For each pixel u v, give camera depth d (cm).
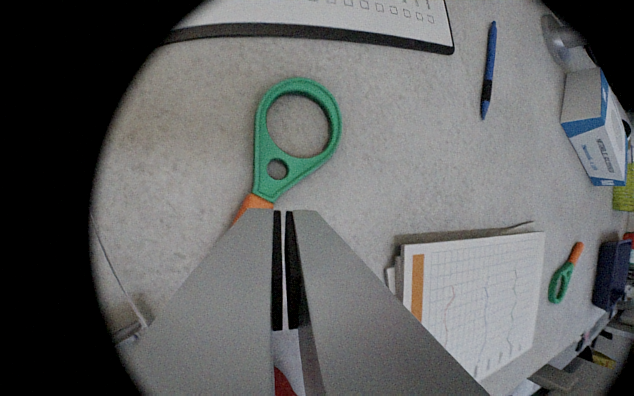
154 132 13.2
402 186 23.0
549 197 38.8
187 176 14.4
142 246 13.4
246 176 16.3
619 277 69.6
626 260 68.0
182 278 14.8
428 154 24.3
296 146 17.8
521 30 31.8
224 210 15.8
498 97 29.5
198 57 13.8
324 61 18.1
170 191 14.0
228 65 14.8
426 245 22.9
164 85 13.0
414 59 22.4
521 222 34.6
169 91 13.2
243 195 16.3
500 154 30.5
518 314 33.4
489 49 27.3
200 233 15.1
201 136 14.6
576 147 42.7
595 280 58.2
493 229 31.1
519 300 33.1
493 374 35.3
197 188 14.8
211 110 14.7
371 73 20.2
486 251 27.8
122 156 12.3
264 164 15.8
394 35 20.5
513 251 30.9
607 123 35.4
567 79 40.1
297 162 16.9
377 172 21.5
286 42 16.5
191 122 14.2
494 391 36.3
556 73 38.2
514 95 31.4
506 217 32.4
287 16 15.9
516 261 31.5
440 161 25.2
